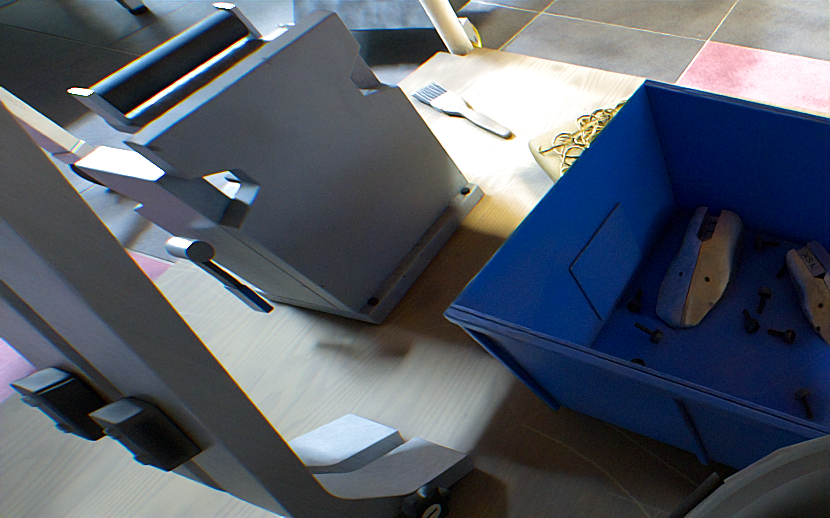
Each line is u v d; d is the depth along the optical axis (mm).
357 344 578
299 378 554
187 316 599
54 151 895
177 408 273
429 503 417
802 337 560
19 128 196
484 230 672
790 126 488
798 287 569
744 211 618
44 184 205
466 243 660
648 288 597
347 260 552
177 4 1369
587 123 719
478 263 641
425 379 553
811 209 574
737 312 578
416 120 598
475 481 493
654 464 501
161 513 478
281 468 323
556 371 411
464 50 905
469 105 820
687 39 1260
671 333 564
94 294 226
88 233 219
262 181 461
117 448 512
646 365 542
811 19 1309
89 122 1092
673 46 1243
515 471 498
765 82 1159
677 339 559
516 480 493
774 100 1122
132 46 1256
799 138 496
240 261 520
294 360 567
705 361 544
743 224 640
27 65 1212
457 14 1332
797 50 1231
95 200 962
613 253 538
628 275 583
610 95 833
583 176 459
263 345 577
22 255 213
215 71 468
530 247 421
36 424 527
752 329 561
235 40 481
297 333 586
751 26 1292
